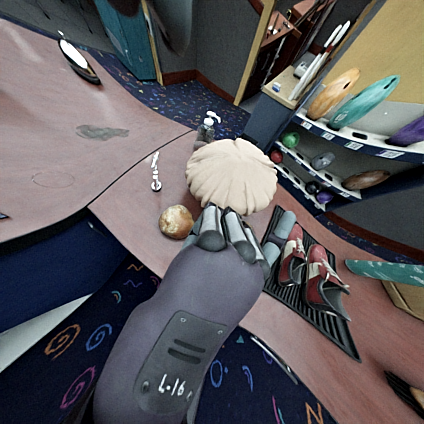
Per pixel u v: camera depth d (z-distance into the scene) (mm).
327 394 340
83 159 439
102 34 2558
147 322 60
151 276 1126
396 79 1092
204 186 343
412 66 1163
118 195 418
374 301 491
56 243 396
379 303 492
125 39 2167
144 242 384
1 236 311
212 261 66
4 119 434
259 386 976
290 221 111
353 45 1167
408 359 432
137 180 458
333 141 1239
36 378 803
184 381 57
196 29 2837
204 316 61
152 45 2381
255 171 338
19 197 349
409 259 2031
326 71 1233
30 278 428
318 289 371
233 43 2660
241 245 76
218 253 68
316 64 1362
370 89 1112
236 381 946
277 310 384
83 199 380
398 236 1890
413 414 381
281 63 4135
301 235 472
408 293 504
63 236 396
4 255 327
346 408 343
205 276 64
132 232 386
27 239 326
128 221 395
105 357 840
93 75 617
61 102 523
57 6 2368
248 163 330
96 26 2572
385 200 1641
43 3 2276
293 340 360
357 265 515
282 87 1569
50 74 564
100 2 2142
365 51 1166
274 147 1845
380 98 1110
